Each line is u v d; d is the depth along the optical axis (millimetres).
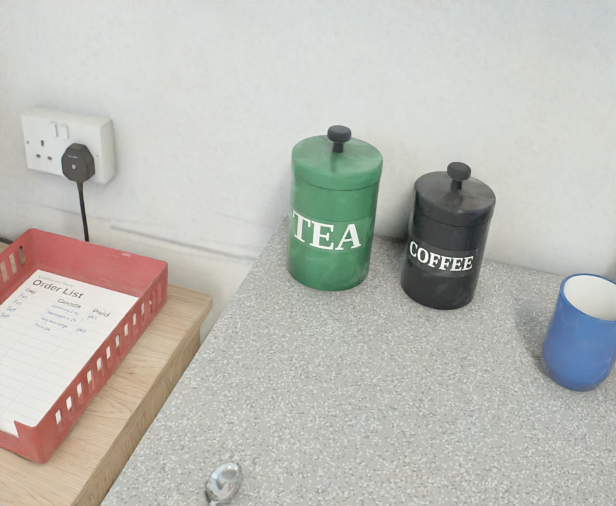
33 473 710
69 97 966
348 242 767
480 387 675
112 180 1014
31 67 961
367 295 799
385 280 827
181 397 641
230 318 748
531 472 581
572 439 616
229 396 647
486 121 800
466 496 558
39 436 696
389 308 780
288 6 805
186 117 923
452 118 811
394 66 803
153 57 893
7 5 921
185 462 574
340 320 757
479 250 752
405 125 834
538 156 799
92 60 924
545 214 832
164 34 872
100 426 781
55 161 986
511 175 822
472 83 783
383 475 575
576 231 829
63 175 994
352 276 796
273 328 738
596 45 714
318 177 728
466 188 751
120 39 895
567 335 646
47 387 817
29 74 968
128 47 897
